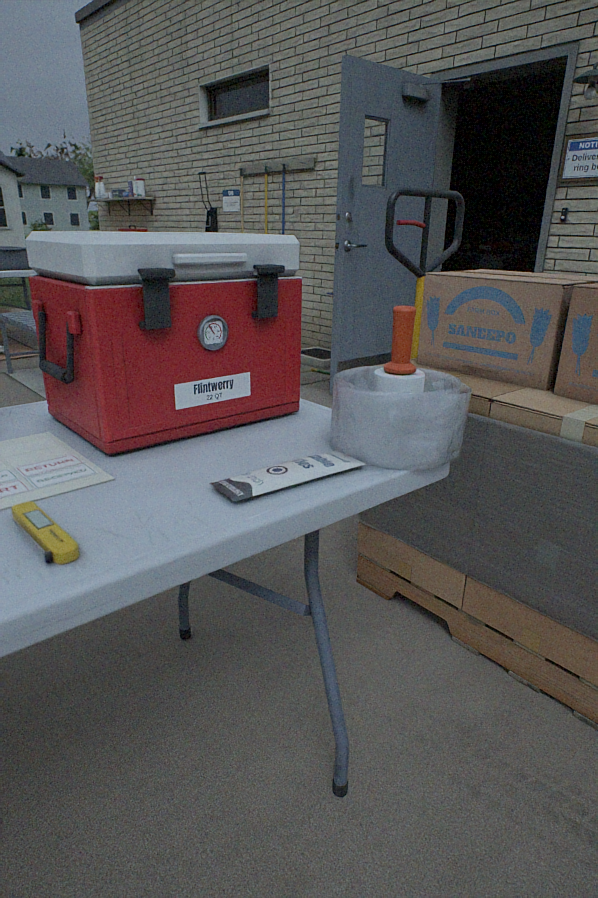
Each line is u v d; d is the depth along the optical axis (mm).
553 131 7795
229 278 1025
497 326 1516
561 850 1114
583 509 1282
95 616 640
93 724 1377
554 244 3577
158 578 681
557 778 1261
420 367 1691
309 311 5418
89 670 1544
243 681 1515
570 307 1352
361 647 1645
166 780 1241
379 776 1258
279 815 1171
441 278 1607
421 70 3998
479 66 3671
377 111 3590
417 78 3734
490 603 1536
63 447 1006
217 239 981
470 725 1392
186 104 6184
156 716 1403
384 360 4313
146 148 7005
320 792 1221
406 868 1078
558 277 1559
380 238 3923
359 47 4342
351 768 1276
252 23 5148
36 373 4572
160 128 6654
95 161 8099
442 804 1199
